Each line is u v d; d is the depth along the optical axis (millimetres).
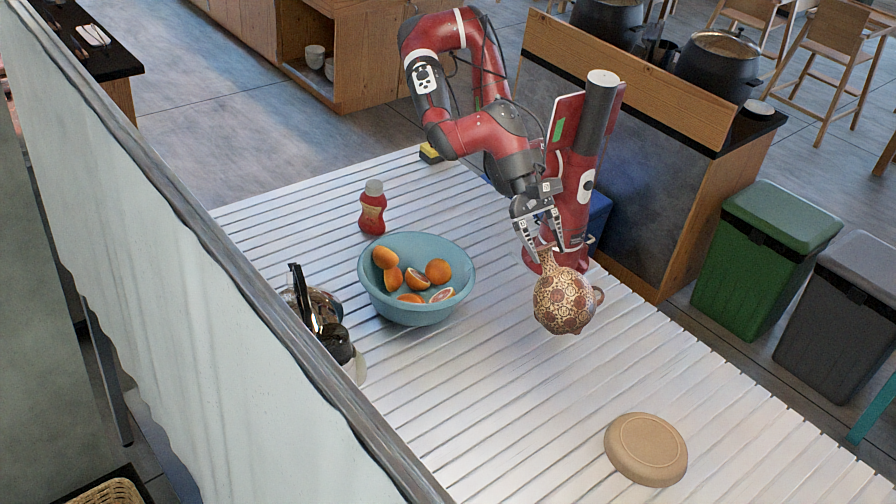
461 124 1596
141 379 1588
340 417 720
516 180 1593
